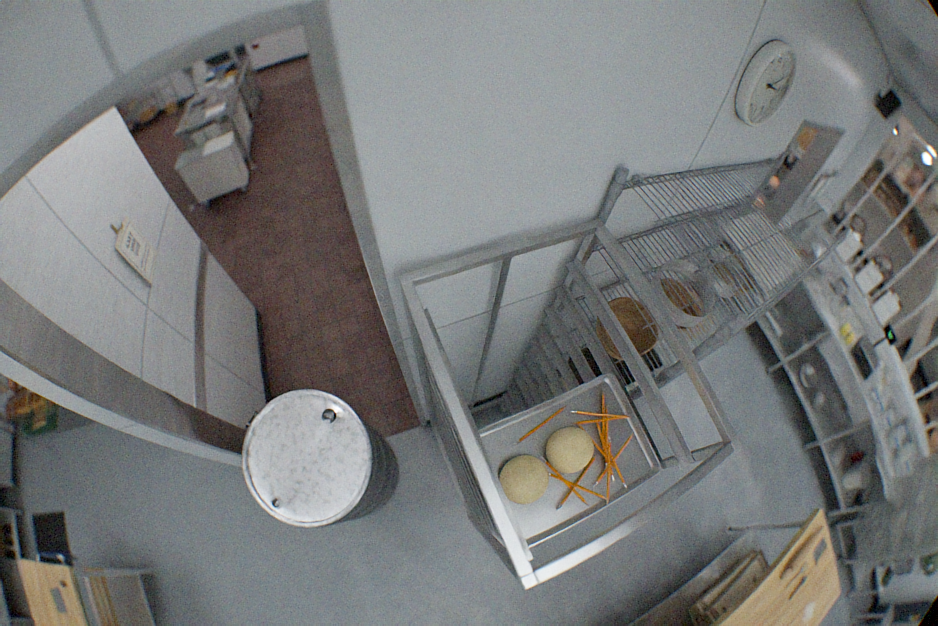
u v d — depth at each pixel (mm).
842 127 961
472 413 2305
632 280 766
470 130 539
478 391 2004
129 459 1938
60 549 1278
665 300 839
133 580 1266
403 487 2043
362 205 585
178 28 230
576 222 891
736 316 532
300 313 2688
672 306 823
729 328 552
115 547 1506
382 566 1767
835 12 324
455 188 643
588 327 1024
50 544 1254
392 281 818
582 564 1751
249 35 280
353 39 346
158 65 248
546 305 1293
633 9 391
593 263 1143
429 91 453
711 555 1654
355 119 450
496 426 875
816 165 1325
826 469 1803
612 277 1320
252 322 2435
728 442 553
